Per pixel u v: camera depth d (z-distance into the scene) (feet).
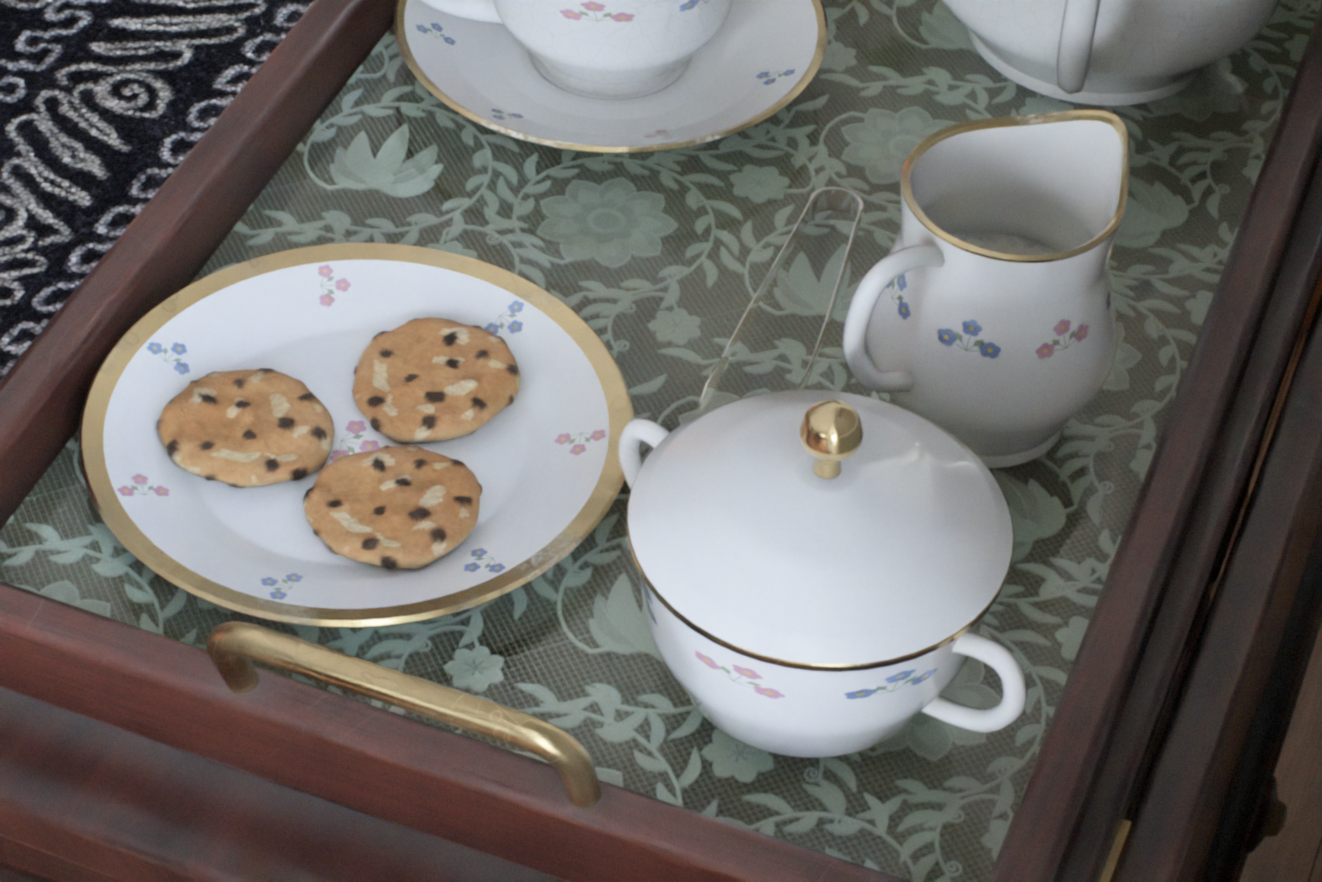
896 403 2.911
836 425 2.461
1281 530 3.013
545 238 3.172
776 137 3.304
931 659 2.499
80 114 7.107
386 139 3.285
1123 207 2.762
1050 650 2.770
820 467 2.508
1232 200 3.273
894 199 3.237
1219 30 3.211
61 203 6.866
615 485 2.816
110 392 2.895
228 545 2.778
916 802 2.636
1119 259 3.177
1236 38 3.244
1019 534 2.874
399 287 3.032
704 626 2.473
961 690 2.728
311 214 3.189
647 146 3.153
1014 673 2.484
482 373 2.929
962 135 2.849
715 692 2.542
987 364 2.792
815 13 3.343
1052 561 2.853
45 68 7.236
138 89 7.183
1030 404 2.816
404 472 2.833
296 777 2.613
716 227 3.193
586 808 2.500
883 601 2.462
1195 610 2.847
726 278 3.134
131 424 2.875
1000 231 2.962
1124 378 3.038
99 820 2.614
